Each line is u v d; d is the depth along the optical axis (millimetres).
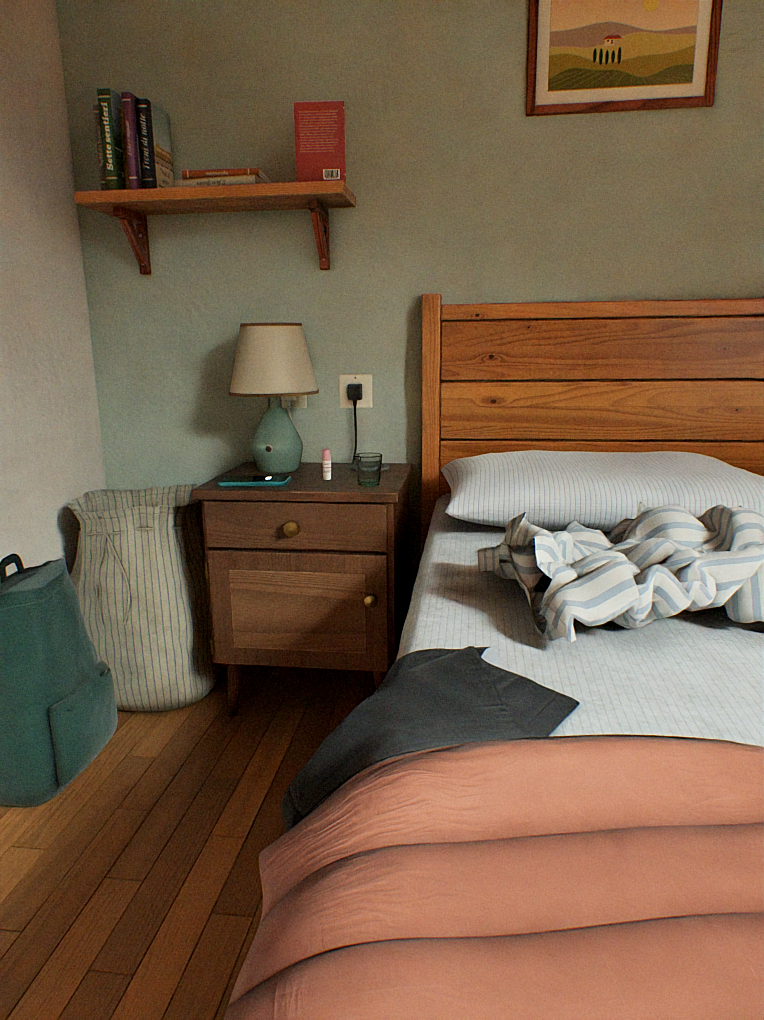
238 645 1568
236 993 401
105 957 1015
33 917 1090
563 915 422
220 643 1574
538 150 1597
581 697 712
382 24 1580
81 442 1802
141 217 1718
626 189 1591
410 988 367
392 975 374
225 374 1812
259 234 1720
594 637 855
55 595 1404
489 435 1710
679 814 507
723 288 1612
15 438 1543
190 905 1107
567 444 1691
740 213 1572
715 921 417
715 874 453
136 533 1597
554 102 1564
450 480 1502
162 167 1636
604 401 1657
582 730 651
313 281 1729
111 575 1593
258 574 1522
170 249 1757
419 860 460
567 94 1557
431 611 936
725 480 1254
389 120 1623
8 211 1506
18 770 1308
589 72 1541
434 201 1650
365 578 1493
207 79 1654
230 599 1546
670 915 422
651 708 690
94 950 1027
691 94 1525
